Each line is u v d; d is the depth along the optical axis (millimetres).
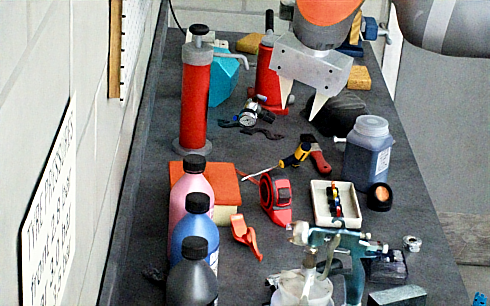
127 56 1454
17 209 777
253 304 1669
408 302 1682
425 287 1760
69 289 1140
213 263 1596
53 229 946
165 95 2473
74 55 1051
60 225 993
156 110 2383
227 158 2174
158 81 2555
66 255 1055
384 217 1984
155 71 2387
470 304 1722
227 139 2264
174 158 2153
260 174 2115
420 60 3225
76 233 1174
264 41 2360
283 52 1761
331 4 1639
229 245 1838
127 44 1440
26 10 768
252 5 3136
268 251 1830
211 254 1581
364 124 2034
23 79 768
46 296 928
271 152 2219
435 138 3347
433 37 1593
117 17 1386
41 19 829
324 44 1701
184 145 2175
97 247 1442
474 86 3268
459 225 3494
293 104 2485
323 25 1673
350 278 1442
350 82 2601
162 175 2075
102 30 1313
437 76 3250
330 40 1697
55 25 914
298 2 1680
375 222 1963
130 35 1486
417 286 1714
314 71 1752
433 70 3241
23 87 770
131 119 1978
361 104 2341
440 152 3370
